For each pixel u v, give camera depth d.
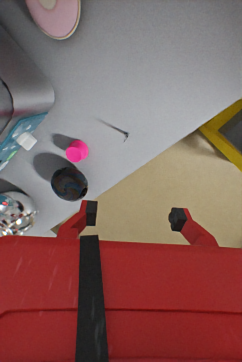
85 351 0.064
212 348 0.078
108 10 0.237
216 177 1.306
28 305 0.078
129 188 1.476
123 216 1.655
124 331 0.078
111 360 0.069
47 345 0.071
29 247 0.099
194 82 0.263
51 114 0.322
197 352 0.076
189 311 0.087
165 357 0.072
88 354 0.063
